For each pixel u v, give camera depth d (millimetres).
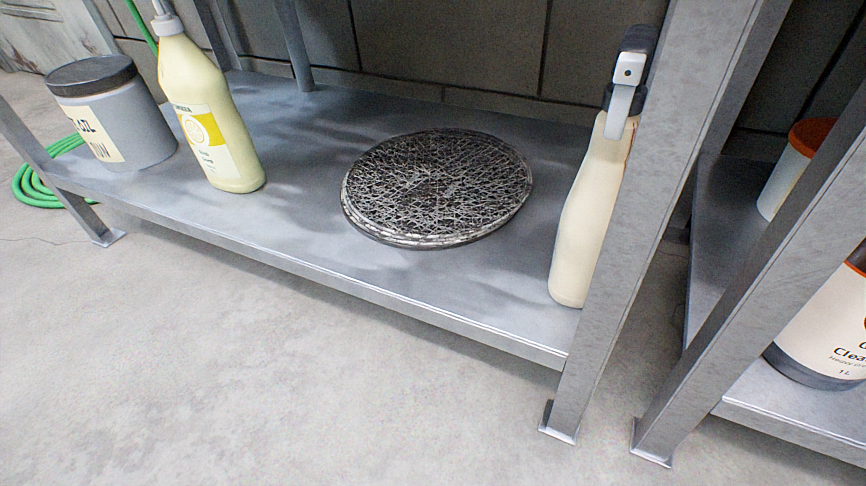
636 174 264
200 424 574
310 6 874
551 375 600
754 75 596
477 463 520
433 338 655
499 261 521
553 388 586
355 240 562
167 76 537
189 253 826
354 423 564
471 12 741
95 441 565
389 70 892
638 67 273
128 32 1181
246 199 642
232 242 583
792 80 607
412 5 779
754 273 302
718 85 214
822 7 545
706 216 576
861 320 330
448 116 803
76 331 701
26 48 1496
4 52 1584
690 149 240
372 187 608
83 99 629
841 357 358
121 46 1234
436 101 890
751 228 554
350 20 856
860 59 562
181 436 564
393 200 611
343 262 533
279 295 735
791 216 269
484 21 742
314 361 636
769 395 392
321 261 536
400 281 505
